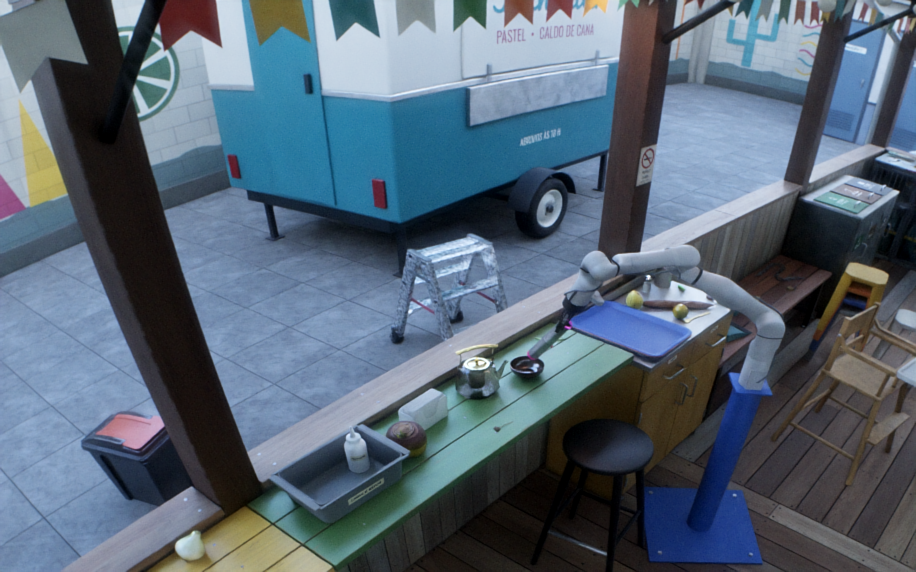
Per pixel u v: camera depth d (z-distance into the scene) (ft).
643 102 7.395
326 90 12.131
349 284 15.583
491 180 15.469
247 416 11.958
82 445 9.241
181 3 3.038
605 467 7.792
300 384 12.664
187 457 5.704
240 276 15.956
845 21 10.248
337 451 6.579
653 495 10.782
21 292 15.835
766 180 23.009
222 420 5.504
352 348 13.569
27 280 16.361
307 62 11.733
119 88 2.872
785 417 12.444
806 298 15.148
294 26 3.652
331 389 12.566
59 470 10.860
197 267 16.406
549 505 10.603
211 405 5.319
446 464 6.758
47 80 2.909
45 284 16.099
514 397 7.563
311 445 6.667
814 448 11.845
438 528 9.669
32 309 15.090
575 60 14.917
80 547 9.660
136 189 3.728
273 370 12.990
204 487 5.986
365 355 13.392
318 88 12.130
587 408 9.614
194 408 5.195
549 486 10.898
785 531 10.390
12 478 10.689
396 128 12.175
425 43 11.274
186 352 4.828
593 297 6.880
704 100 33.926
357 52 11.065
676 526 10.331
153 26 2.440
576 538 10.148
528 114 15.006
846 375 10.408
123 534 5.765
